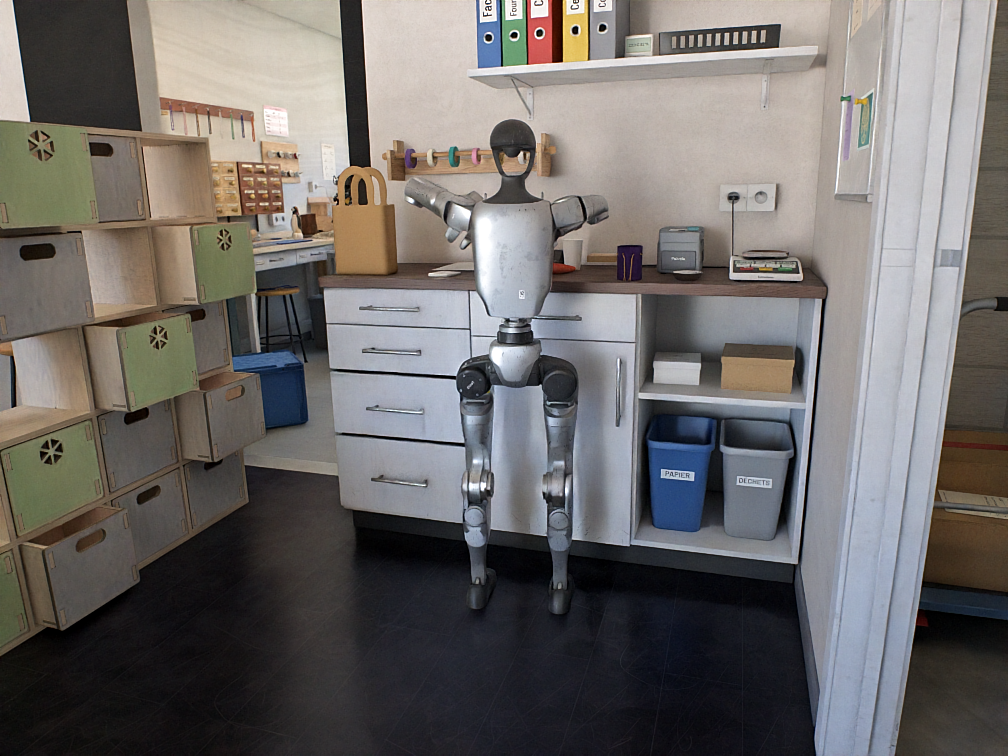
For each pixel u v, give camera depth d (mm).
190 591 2151
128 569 2123
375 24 2532
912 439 1253
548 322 2098
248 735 1562
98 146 2185
